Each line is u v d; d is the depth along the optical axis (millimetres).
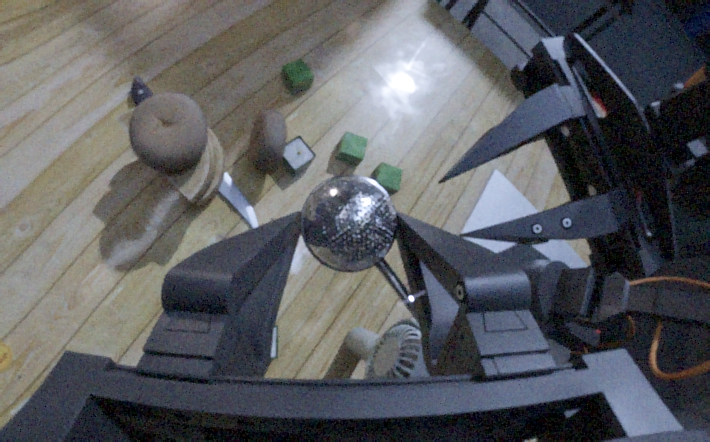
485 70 680
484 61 689
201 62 441
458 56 658
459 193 552
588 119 143
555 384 58
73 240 323
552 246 593
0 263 282
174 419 56
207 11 466
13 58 335
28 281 290
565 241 613
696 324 286
